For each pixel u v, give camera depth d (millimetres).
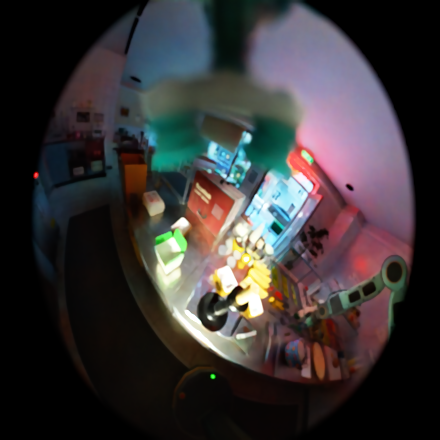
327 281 1161
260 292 479
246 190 2484
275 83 614
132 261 787
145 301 627
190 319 262
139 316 489
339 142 498
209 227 706
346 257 887
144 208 489
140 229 386
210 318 298
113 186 1159
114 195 1081
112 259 599
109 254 594
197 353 530
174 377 265
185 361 424
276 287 668
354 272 568
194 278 401
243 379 401
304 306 560
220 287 434
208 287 404
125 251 785
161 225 496
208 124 2585
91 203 610
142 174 436
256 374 351
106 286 395
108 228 733
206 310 317
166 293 283
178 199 779
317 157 1188
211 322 288
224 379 311
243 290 202
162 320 608
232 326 307
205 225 722
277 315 422
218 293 404
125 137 705
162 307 701
